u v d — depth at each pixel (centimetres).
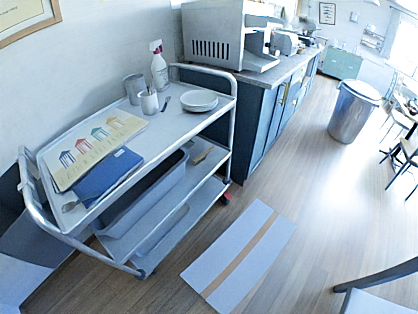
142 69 89.1
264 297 86.3
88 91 69.7
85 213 38.8
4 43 26.7
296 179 149.9
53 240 37.8
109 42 65.3
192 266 76.7
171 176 75.7
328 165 160.9
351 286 67.1
